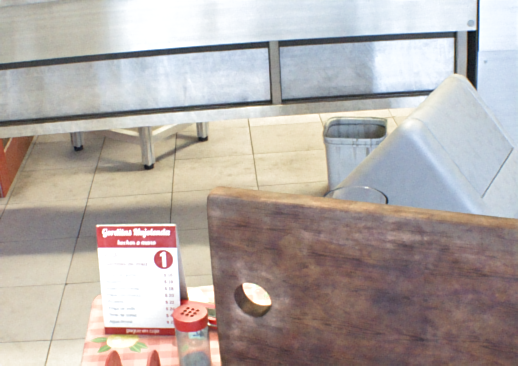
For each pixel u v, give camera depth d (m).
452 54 2.624
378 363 0.967
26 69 2.578
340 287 0.945
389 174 1.604
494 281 0.874
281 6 2.501
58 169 3.690
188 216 3.210
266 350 1.018
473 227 0.861
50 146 3.945
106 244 1.154
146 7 2.483
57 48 2.516
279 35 2.536
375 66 2.630
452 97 1.711
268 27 2.525
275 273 0.969
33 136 4.058
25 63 2.566
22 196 3.457
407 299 0.920
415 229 0.885
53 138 4.037
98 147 3.895
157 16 2.495
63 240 3.088
